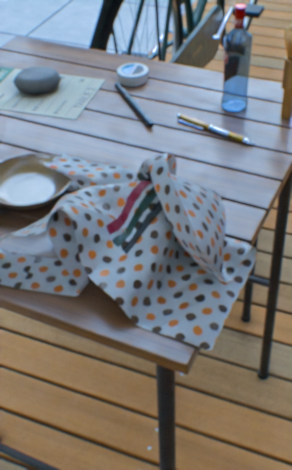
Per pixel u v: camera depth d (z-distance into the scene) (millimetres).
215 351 1508
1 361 1503
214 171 837
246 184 814
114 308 657
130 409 1403
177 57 1803
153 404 1401
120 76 1020
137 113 947
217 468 1282
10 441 1342
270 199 788
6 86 1032
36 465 971
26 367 1488
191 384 1439
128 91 1010
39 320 663
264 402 1397
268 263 1732
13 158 829
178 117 934
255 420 1364
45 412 1393
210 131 911
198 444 1324
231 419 1367
